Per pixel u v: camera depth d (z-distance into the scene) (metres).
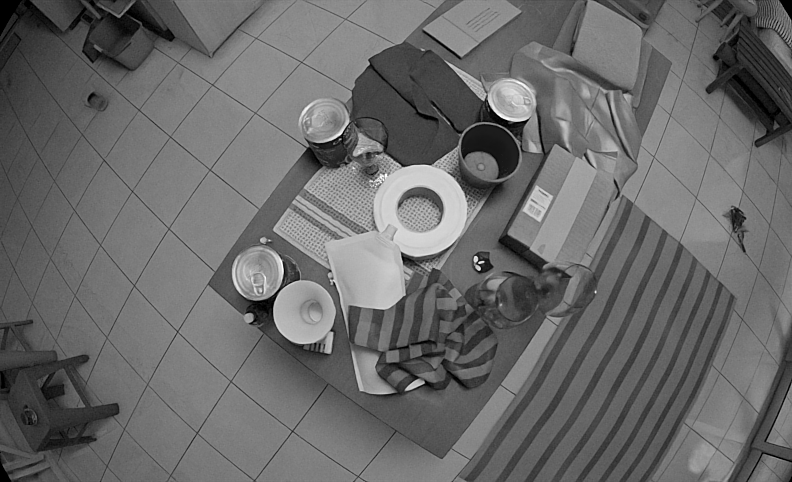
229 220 1.481
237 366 1.400
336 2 1.634
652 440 1.338
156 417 1.361
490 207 0.733
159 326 1.419
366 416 1.377
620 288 1.437
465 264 0.718
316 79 1.568
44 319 1.412
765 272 1.445
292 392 1.388
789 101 1.185
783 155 1.549
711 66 1.620
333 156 0.685
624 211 1.479
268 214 0.731
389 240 0.650
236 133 1.534
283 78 1.570
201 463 1.336
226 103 1.556
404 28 1.607
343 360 0.693
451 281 0.713
